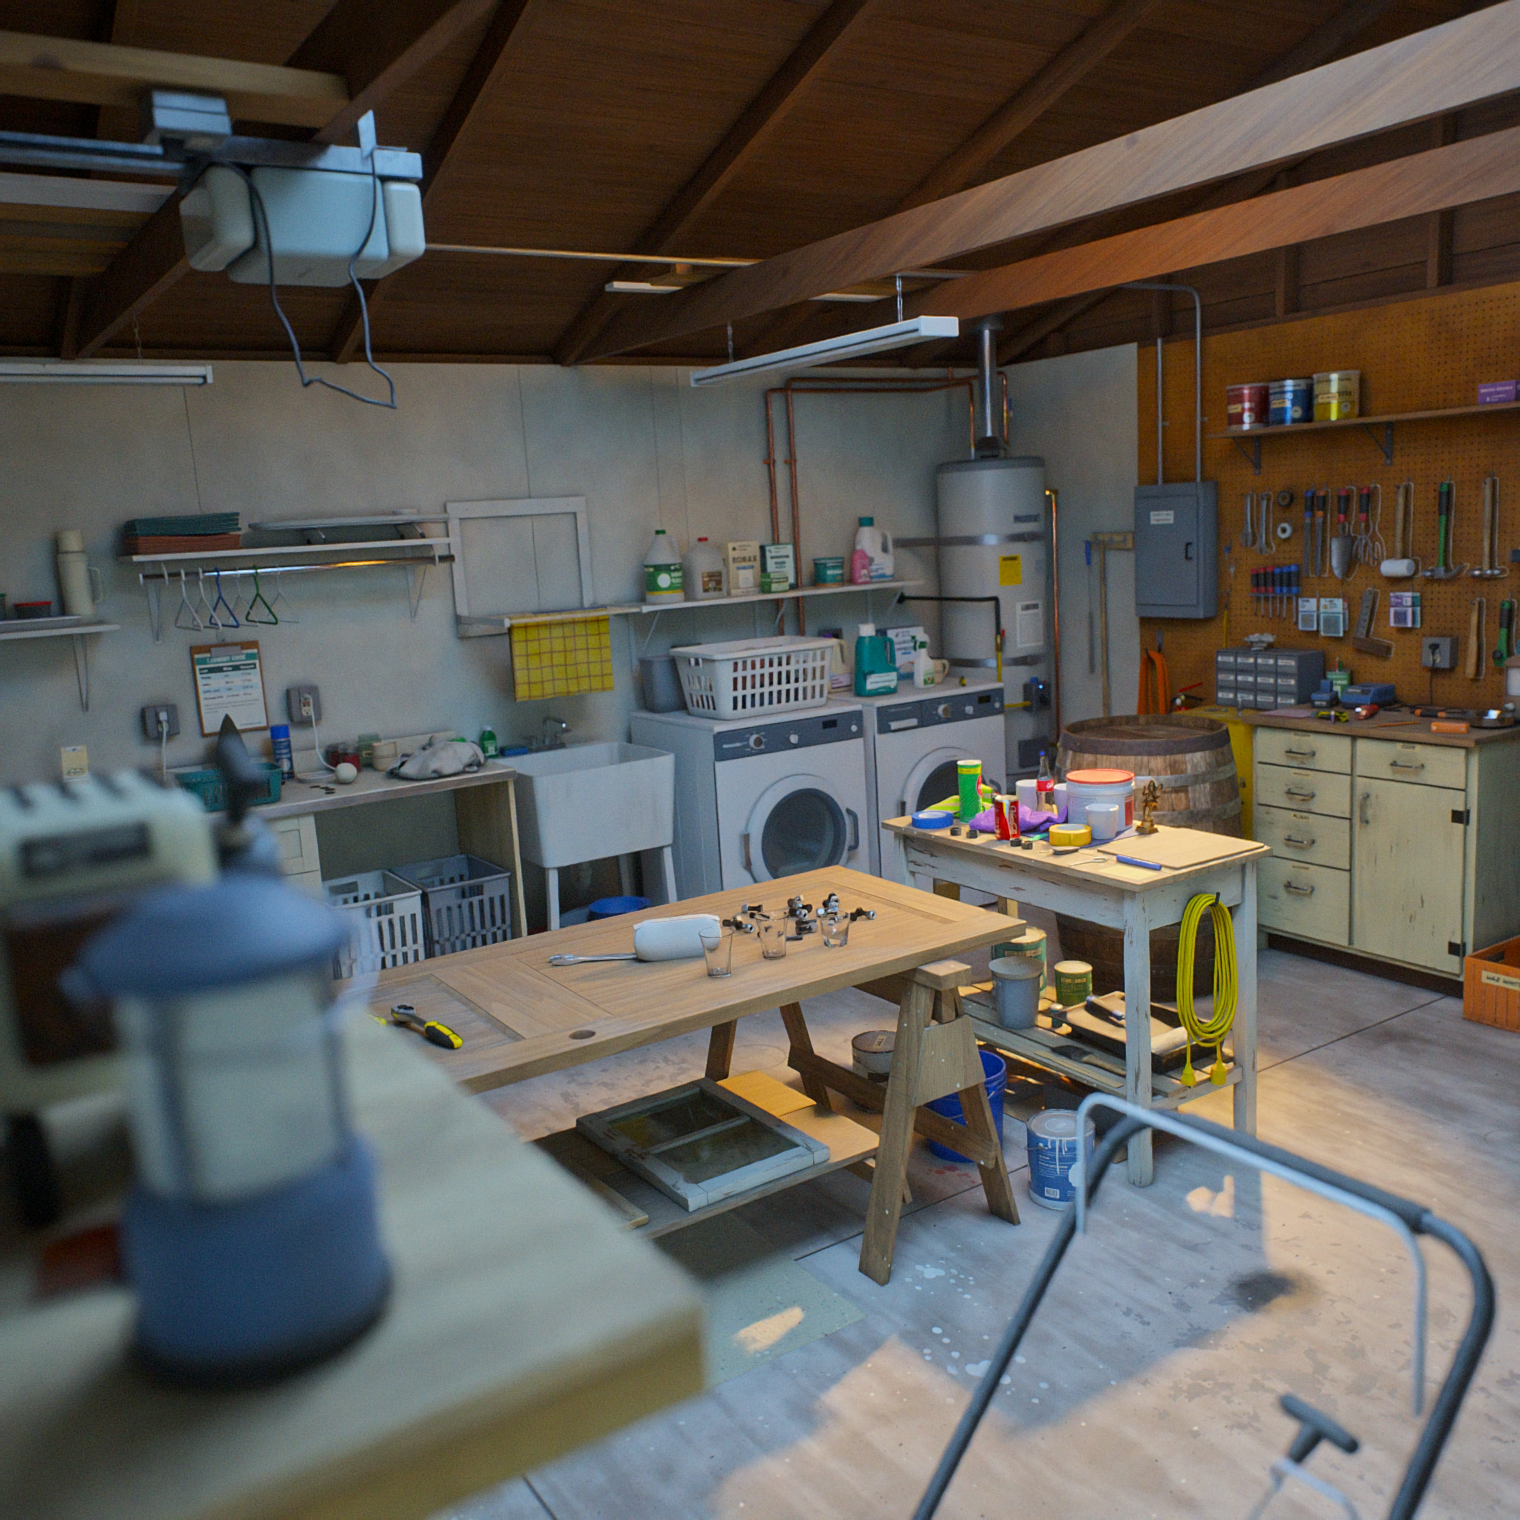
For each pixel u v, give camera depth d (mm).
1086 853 3626
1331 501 5236
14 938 738
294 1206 633
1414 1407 1233
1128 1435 2582
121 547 4653
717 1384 2801
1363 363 5051
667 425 5719
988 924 3282
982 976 5112
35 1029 748
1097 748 4668
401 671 5222
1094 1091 3859
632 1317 670
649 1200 3044
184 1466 584
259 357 4893
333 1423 605
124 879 800
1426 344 4847
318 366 4934
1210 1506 2393
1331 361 5155
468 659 5362
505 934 5035
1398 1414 2601
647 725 5527
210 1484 571
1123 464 6047
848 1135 3301
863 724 5577
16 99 3398
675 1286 695
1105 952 4755
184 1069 615
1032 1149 3424
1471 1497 2384
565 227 4579
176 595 4763
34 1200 790
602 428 5561
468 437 5262
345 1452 590
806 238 5054
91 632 4380
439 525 5239
